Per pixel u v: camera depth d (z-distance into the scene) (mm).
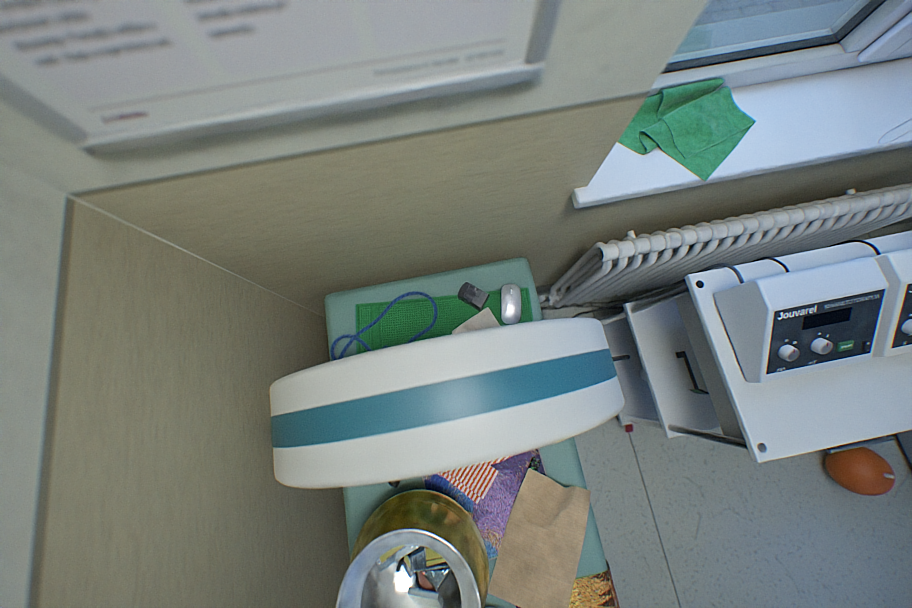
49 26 280
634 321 1191
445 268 1086
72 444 420
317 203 605
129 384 507
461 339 553
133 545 470
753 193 978
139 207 524
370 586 766
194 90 357
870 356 773
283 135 444
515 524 831
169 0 279
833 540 1422
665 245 961
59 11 272
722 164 750
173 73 336
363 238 772
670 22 396
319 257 823
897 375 810
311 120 430
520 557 811
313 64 355
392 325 953
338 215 657
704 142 757
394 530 673
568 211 848
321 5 304
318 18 314
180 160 451
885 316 762
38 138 381
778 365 757
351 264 904
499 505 843
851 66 802
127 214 534
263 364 872
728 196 963
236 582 644
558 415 560
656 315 1195
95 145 385
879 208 999
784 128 770
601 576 804
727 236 977
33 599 358
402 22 332
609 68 443
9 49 290
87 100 345
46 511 383
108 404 471
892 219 1075
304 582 873
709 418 1111
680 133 755
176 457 564
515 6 338
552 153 599
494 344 560
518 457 868
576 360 619
